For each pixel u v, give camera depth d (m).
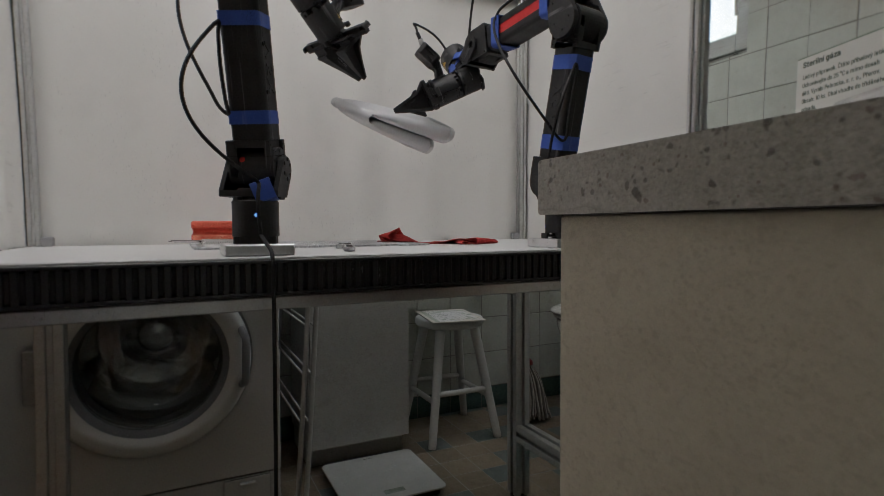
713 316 0.270
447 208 1.511
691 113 1.057
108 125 1.163
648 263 0.306
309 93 1.329
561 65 0.946
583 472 0.360
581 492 0.362
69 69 1.124
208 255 0.750
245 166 0.751
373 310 1.825
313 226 1.351
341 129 1.373
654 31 1.157
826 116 0.219
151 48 1.186
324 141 1.357
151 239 1.196
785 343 0.240
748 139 0.248
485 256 0.826
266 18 0.739
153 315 0.674
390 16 1.415
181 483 1.417
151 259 0.665
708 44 1.053
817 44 1.954
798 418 0.236
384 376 1.853
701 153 0.269
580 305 0.358
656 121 1.154
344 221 1.386
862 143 0.209
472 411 2.340
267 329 1.490
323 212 1.365
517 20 1.033
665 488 0.300
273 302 0.664
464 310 2.222
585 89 0.960
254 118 0.738
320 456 1.826
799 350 0.235
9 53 1.048
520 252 0.864
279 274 0.697
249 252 0.720
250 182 0.759
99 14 1.147
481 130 1.542
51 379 1.091
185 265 0.650
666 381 0.297
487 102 1.544
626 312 0.321
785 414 0.241
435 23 1.464
